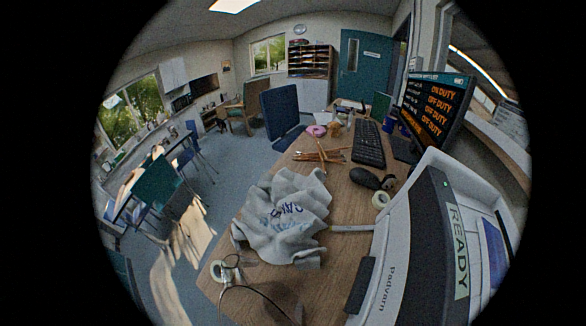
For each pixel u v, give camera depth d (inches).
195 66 50.11
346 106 36.18
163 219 27.82
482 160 4.49
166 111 38.30
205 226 33.11
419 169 5.45
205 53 50.26
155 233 20.70
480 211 2.37
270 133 36.65
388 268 4.67
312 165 16.35
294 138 40.63
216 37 44.97
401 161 17.44
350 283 6.76
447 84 5.41
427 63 13.94
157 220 25.75
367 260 6.57
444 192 3.24
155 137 35.08
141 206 14.06
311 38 60.04
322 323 4.13
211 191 45.21
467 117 7.20
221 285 5.41
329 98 93.30
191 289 13.47
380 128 26.22
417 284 2.01
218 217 37.08
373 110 29.27
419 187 4.98
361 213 11.58
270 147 68.35
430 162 4.50
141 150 25.11
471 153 6.55
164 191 18.81
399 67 59.23
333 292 6.29
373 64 56.54
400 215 6.32
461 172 3.46
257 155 63.35
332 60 69.41
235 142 73.64
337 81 83.52
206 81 70.33
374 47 46.46
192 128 35.27
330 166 16.29
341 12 35.23
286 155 17.69
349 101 42.76
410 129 17.08
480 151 4.81
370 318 2.67
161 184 17.47
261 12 31.98
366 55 53.57
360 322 2.86
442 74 5.66
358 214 11.52
